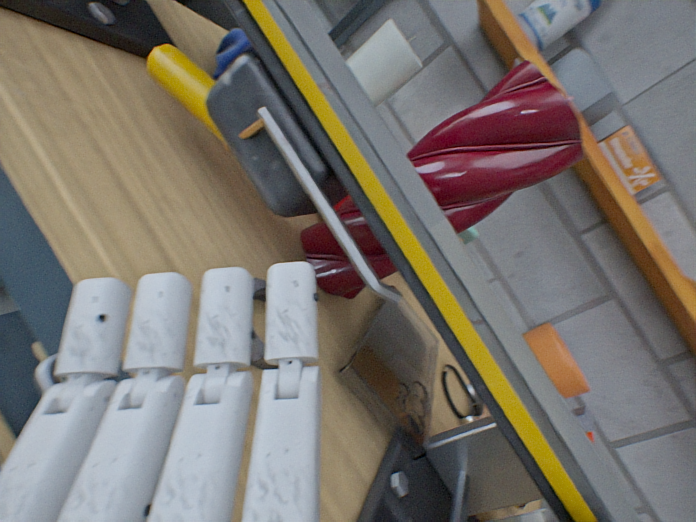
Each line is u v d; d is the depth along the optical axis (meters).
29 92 0.172
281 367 0.098
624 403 0.652
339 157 0.156
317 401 0.092
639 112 0.555
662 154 0.556
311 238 0.291
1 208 0.239
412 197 0.157
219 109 0.172
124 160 0.197
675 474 0.646
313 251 0.293
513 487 0.241
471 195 0.237
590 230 0.615
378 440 0.247
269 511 0.073
